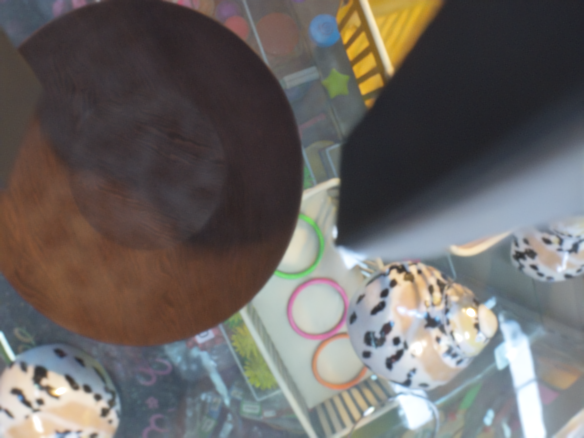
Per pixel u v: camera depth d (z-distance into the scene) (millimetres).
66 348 201
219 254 218
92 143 221
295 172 203
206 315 190
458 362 204
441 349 202
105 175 221
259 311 375
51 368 178
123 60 215
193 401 657
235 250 216
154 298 201
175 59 219
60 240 199
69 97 209
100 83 217
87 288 192
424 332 206
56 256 192
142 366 1068
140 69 222
